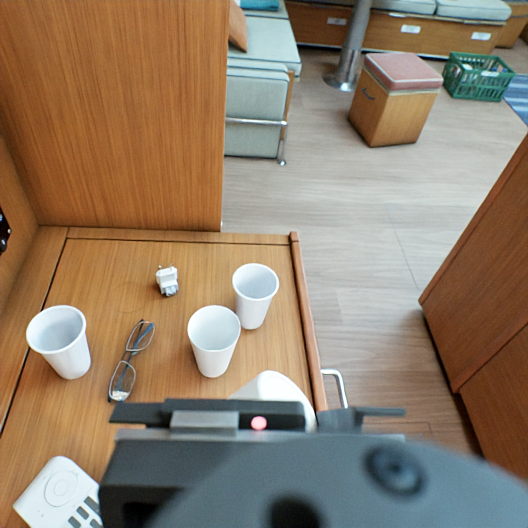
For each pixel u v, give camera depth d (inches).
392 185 90.78
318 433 2.17
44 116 23.92
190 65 22.26
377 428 55.05
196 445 5.36
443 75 127.36
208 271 28.94
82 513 16.52
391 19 127.10
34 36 20.69
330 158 95.15
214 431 5.48
